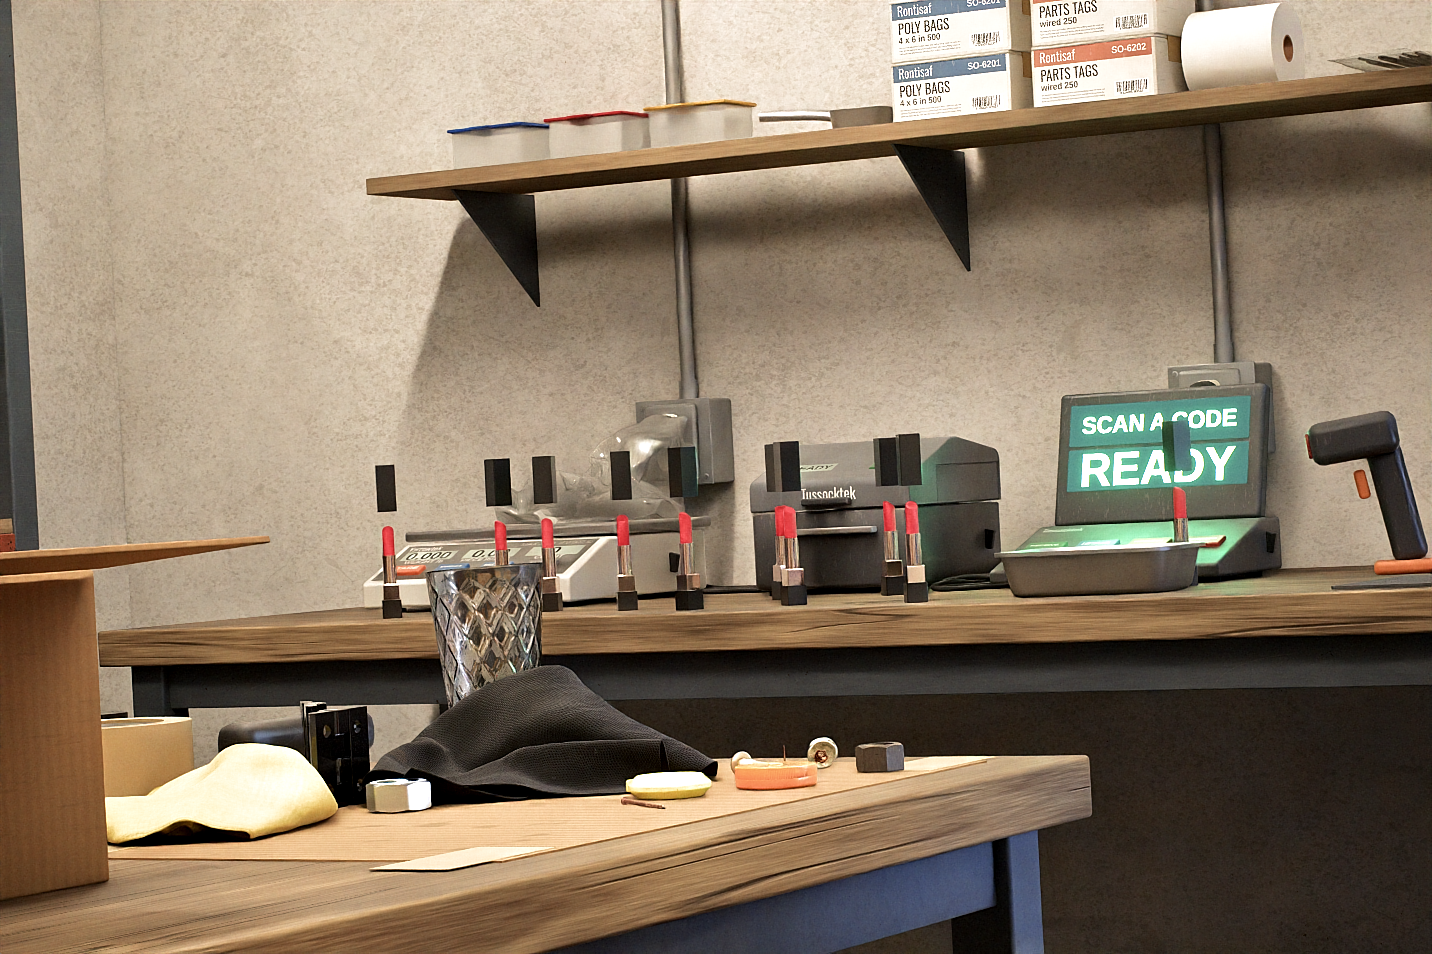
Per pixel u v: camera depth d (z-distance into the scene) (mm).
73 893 1833
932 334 4337
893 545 3886
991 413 4301
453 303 4679
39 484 4809
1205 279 4161
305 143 4789
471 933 1758
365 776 2243
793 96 4423
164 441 4919
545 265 4607
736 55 4461
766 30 4439
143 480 4939
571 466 4595
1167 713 4198
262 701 4017
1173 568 3576
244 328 4847
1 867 1814
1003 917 2336
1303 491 4108
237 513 4860
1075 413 4022
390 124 4721
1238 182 4138
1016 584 3605
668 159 4258
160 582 4928
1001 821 2258
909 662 3616
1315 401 4099
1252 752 4147
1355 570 3914
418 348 4708
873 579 4001
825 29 4399
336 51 4761
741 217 4463
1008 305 4286
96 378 4918
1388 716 4065
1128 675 3498
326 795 2127
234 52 4844
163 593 4926
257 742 2455
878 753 2303
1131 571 3552
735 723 4485
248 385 4846
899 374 4360
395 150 4718
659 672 3761
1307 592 3366
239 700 4033
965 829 2215
